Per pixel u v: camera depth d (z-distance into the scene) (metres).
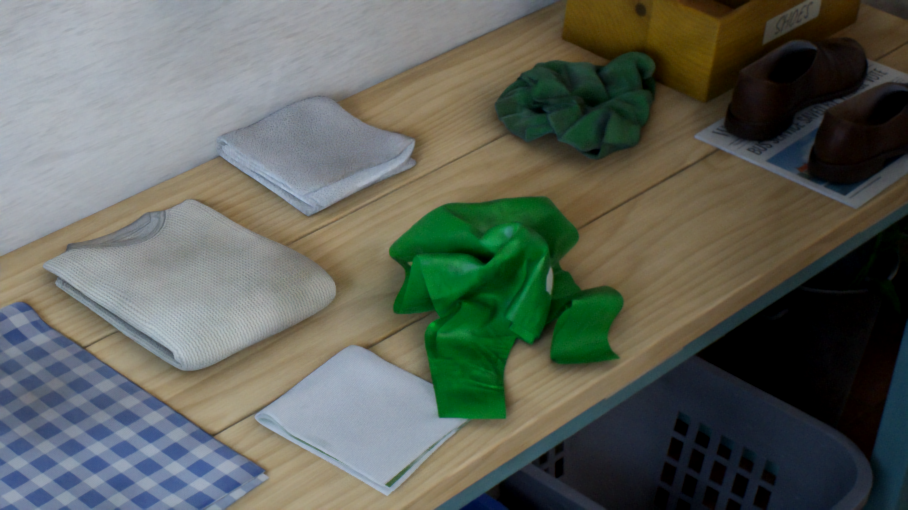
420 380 1.675
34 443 1.598
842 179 1.945
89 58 1.820
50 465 1.575
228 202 1.925
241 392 1.666
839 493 2.422
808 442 2.467
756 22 2.098
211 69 1.944
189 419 1.635
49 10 1.760
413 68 2.163
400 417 1.631
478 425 1.629
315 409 1.639
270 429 1.624
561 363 1.686
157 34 1.870
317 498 1.550
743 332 2.715
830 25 2.221
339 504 1.544
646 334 1.740
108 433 1.610
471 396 1.649
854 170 1.942
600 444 2.674
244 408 1.647
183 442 1.600
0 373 1.678
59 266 1.791
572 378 1.684
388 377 1.674
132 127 1.901
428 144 2.022
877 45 2.214
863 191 1.941
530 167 1.983
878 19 2.269
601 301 1.711
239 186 1.950
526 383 1.678
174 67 1.906
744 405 2.525
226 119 1.993
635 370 1.725
